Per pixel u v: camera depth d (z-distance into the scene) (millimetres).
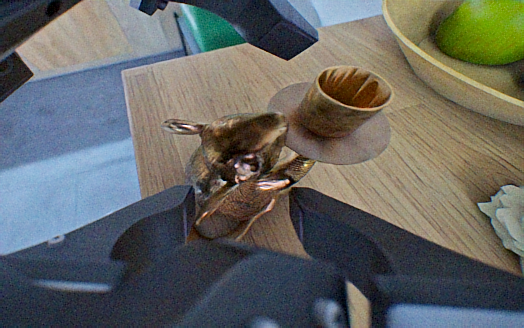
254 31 100
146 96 226
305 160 102
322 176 164
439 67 147
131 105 220
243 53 259
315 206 86
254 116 84
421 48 234
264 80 230
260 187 101
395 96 206
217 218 150
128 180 1029
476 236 135
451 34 210
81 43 1307
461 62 218
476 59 208
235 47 268
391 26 178
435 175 159
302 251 136
